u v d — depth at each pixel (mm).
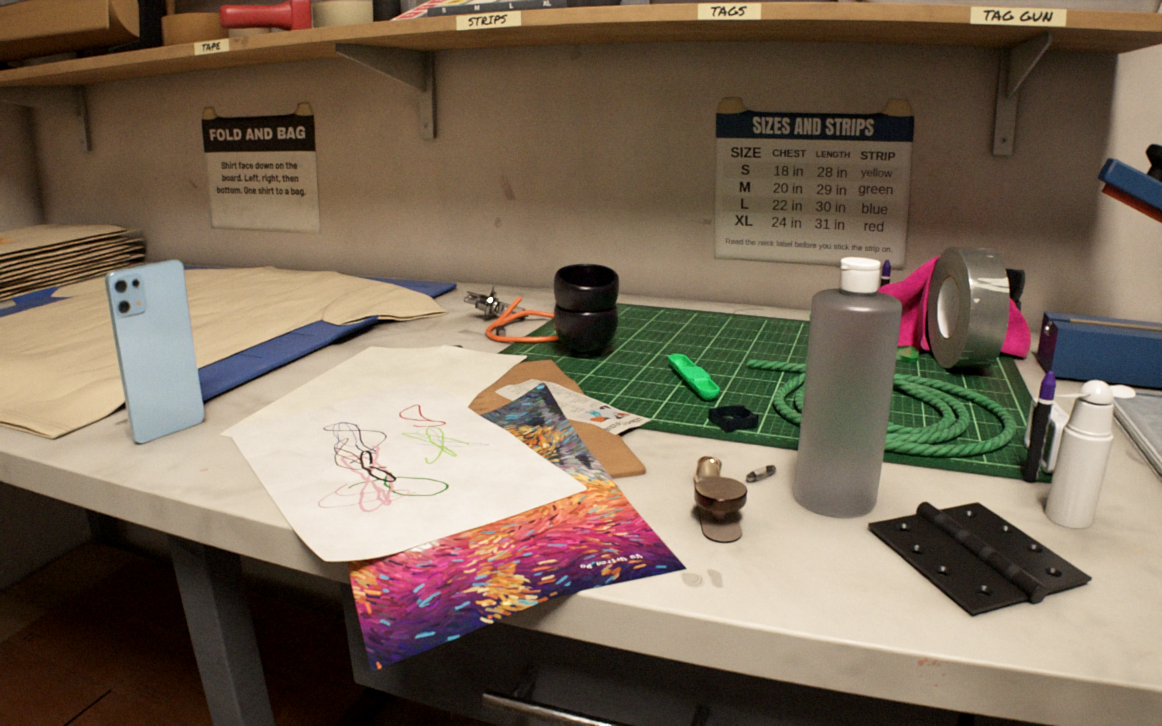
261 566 1766
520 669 574
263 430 727
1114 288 1007
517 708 528
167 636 1413
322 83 1344
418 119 1301
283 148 1411
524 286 1324
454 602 490
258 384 854
